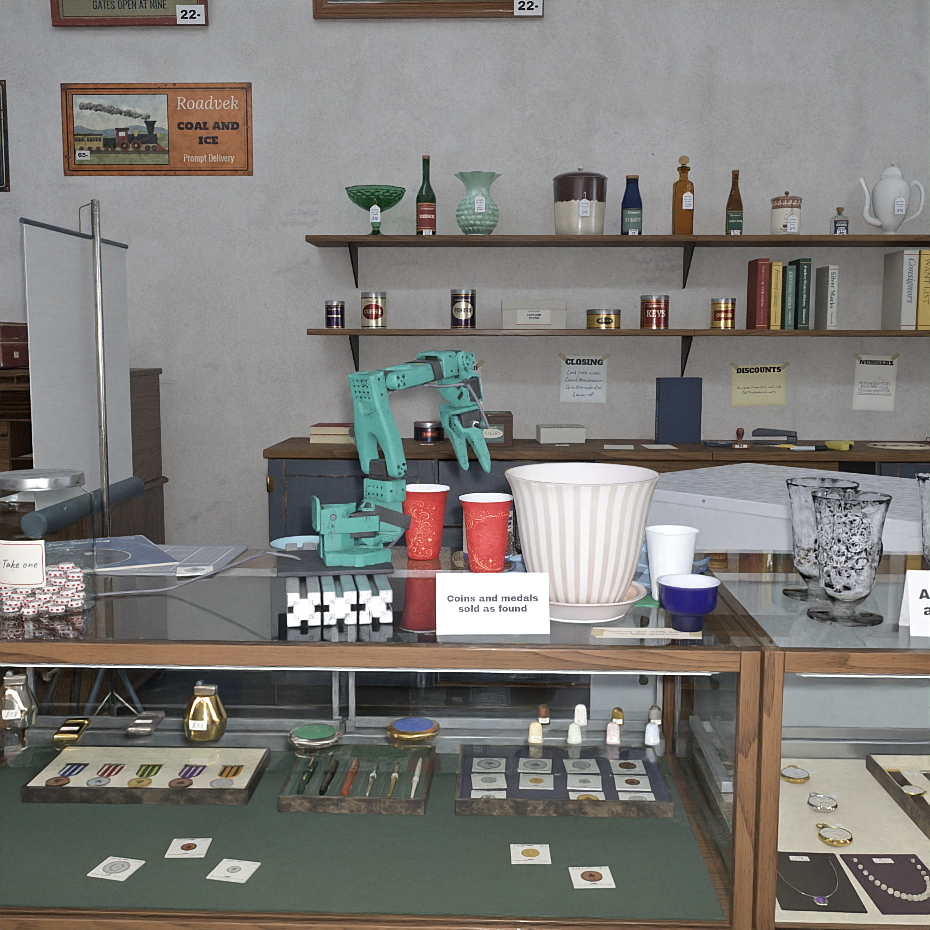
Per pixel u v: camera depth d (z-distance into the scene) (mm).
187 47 3970
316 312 4060
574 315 4029
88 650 1242
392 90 3962
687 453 3599
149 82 3988
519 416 4077
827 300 3812
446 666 1230
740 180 3956
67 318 2798
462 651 1227
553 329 3800
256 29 3955
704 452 3599
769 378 4029
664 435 3876
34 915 1288
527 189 3985
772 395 4035
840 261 3975
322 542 1435
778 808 1235
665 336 4026
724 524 2308
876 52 3891
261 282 4054
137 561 1642
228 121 3991
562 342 4041
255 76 3973
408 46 3943
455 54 3941
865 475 2699
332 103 3975
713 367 4033
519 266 4016
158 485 3955
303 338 4072
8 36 3987
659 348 4032
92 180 4034
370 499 1463
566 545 1286
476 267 4022
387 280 4038
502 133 3966
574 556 1287
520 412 4075
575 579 1297
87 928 1279
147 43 3973
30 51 3990
